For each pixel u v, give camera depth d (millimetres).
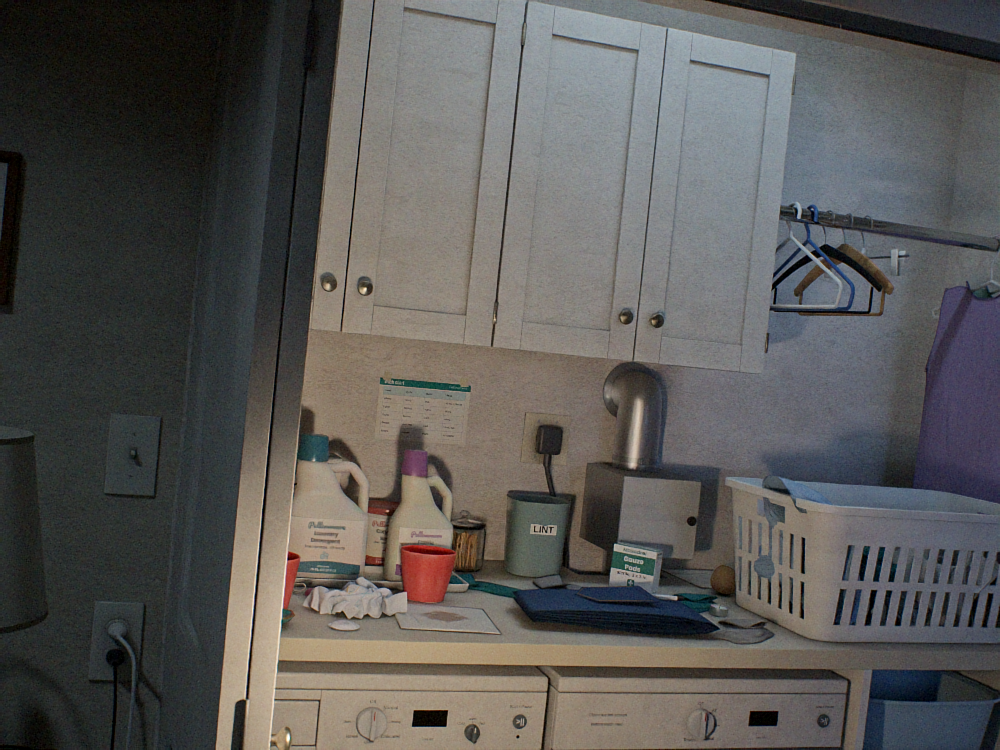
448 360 2794
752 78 2568
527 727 2132
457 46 2374
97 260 1684
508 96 2403
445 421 2798
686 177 2537
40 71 1646
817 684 2303
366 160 2327
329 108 1259
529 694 2129
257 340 1252
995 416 2758
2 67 1631
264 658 1275
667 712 2212
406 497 2451
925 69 3128
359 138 2385
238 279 1434
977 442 2809
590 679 2163
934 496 2805
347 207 2322
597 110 2469
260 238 1253
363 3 2306
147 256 1704
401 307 2373
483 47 2390
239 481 1255
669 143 2512
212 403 1549
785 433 3068
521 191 2423
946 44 2000
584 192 2471
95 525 1705
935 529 2353
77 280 1678
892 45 2129
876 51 3081
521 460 2856
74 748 1714
